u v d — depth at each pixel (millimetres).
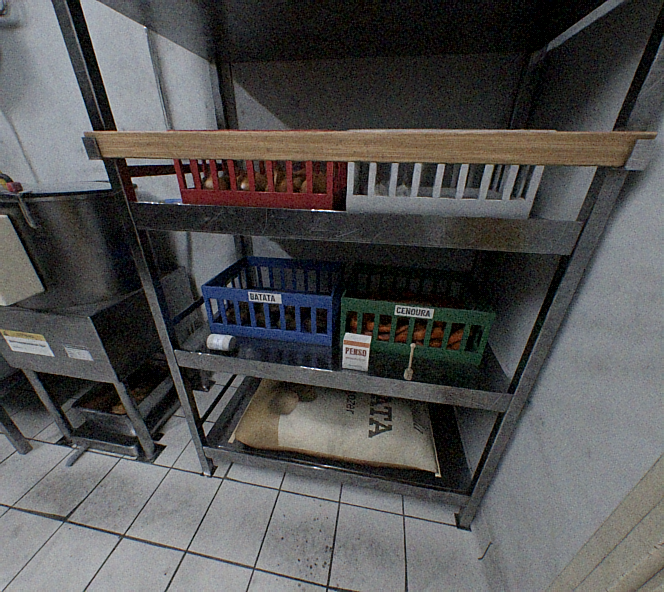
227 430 1065
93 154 538
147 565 817
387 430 918
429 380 728
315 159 479
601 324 482
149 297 712
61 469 1063
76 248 801
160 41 889
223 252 1187
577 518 495
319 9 550
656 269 396
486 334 735
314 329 835
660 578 370
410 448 889
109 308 858
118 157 540
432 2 520
